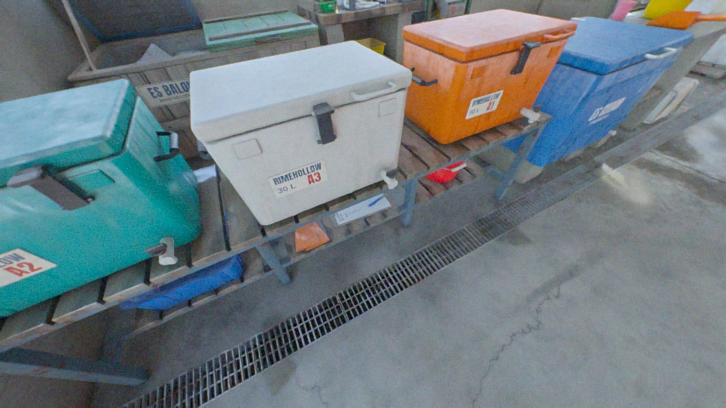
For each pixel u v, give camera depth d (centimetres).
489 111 88.7
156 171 54.4
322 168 62.9
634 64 104.5
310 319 104.4
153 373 93.0
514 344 94.2
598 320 98.7
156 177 53.2
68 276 54.6
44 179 39.8
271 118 47.8
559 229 129.7
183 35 188.5
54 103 52.0
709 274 109.6
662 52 109.0
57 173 41.7
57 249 49.7
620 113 136.4
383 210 119.1
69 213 46.5
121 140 45.5
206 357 95.9
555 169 162.5
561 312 101.4
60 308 55.7
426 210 142.9
